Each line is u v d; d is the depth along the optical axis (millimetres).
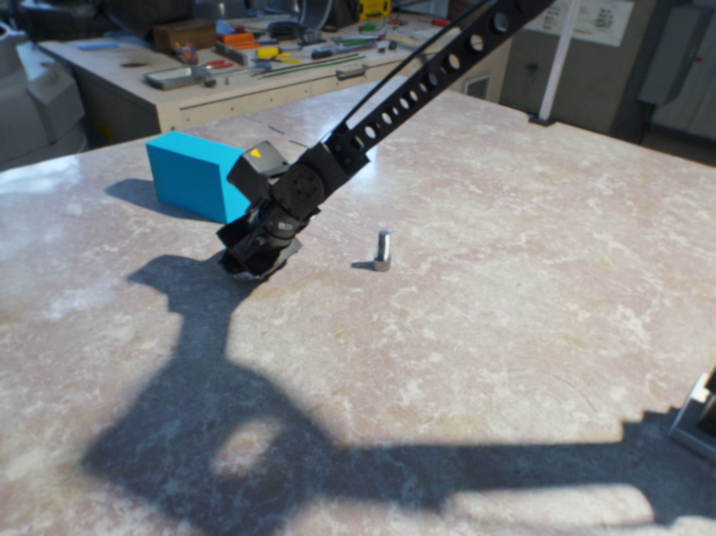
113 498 467
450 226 907
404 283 760
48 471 485
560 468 517
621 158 1217
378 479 496
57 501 462
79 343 624
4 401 548
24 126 1341
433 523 463
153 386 575
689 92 3480
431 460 516
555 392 600
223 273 757
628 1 2402
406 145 1213
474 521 467
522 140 1281
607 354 658
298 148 1162
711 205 1033
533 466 517
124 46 1883
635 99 2760
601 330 696
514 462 520
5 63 1373
